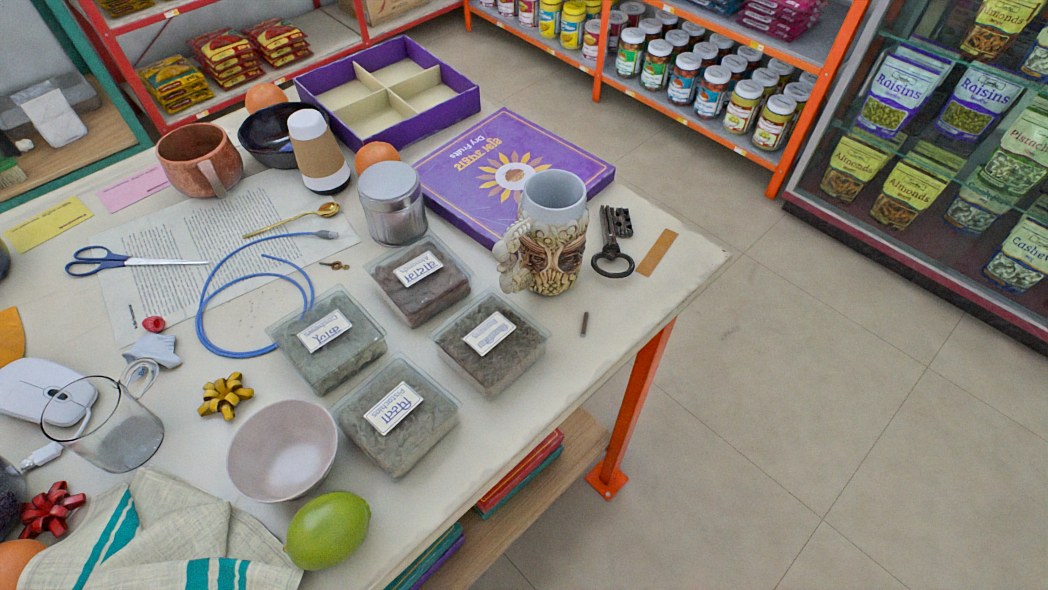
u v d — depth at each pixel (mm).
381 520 511
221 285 680
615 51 2336
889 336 1632
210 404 563
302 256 708
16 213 759
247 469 512
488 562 1073
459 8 2871
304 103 840
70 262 698
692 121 2056
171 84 2036
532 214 572
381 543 499
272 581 454
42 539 502
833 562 1261
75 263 700
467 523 1118
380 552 495
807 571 1249
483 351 575
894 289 1739
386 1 2448
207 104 2118
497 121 842
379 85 891
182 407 581
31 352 623
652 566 1257
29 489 530
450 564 1071
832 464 1399
